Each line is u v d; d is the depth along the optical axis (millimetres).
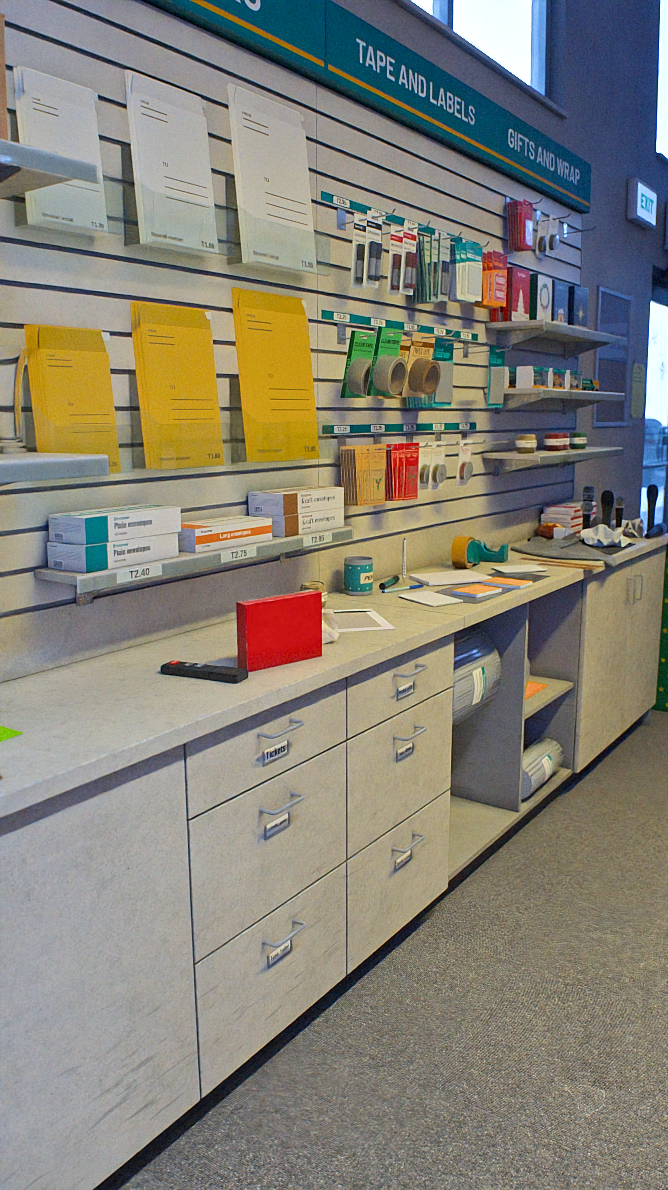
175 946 1556
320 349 2414
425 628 2140
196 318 1993
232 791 1640
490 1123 1727
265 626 1788
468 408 3138
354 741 1961
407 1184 1584
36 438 1691
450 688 2312
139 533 1795
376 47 2420
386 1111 1763
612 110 4045
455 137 2816
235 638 2050
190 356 1970
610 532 3423
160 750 1441
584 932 2389
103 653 1909
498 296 2968
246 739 1657
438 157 2804
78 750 1364
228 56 2013
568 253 3729
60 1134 1377
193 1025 1617
